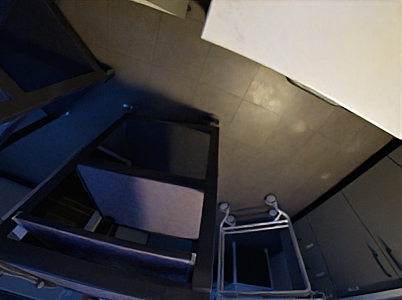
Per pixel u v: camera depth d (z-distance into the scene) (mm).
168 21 831
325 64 150
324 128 1123
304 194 1596
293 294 1017
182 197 703
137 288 349
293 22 133
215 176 695
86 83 762
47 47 788
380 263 906
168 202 741
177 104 1145
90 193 784
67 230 387
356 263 1034
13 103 465
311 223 1542
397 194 947
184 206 746
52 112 1060
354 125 1075
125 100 1161
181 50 922
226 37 148
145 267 490
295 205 1725
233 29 143
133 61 983
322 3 121
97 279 348
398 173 977
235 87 1028
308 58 149
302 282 1377
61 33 740
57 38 756
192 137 1074
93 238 386
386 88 154
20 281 1716
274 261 2620
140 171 658
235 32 144
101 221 947
